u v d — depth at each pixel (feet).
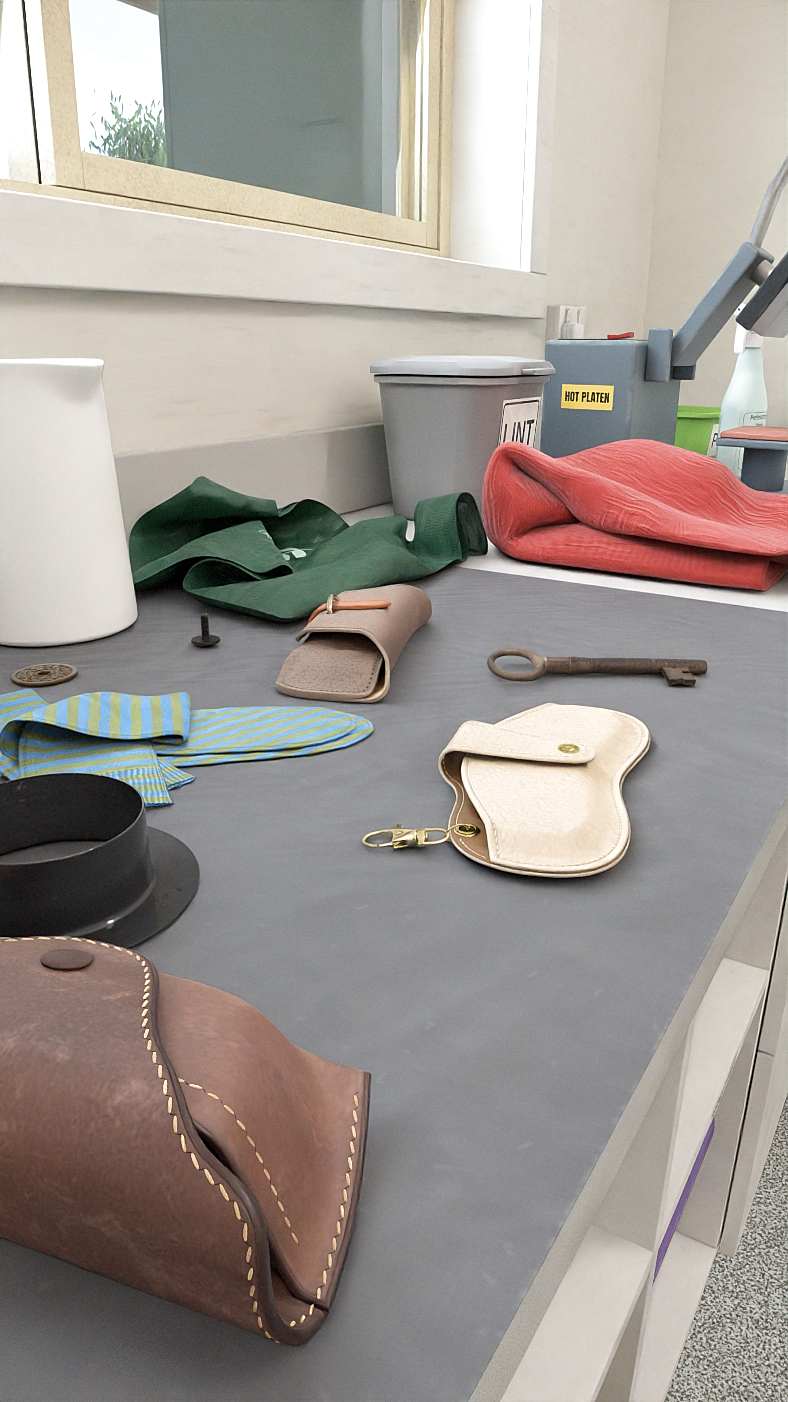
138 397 2.821
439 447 3.407
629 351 3.869
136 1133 0.607
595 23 4.957
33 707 1.679
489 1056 0.882
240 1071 0.671
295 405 3.455
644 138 5.849
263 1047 0.724
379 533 2.827
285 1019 0.930
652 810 1.356
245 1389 0.592
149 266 2.683
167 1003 0.756
